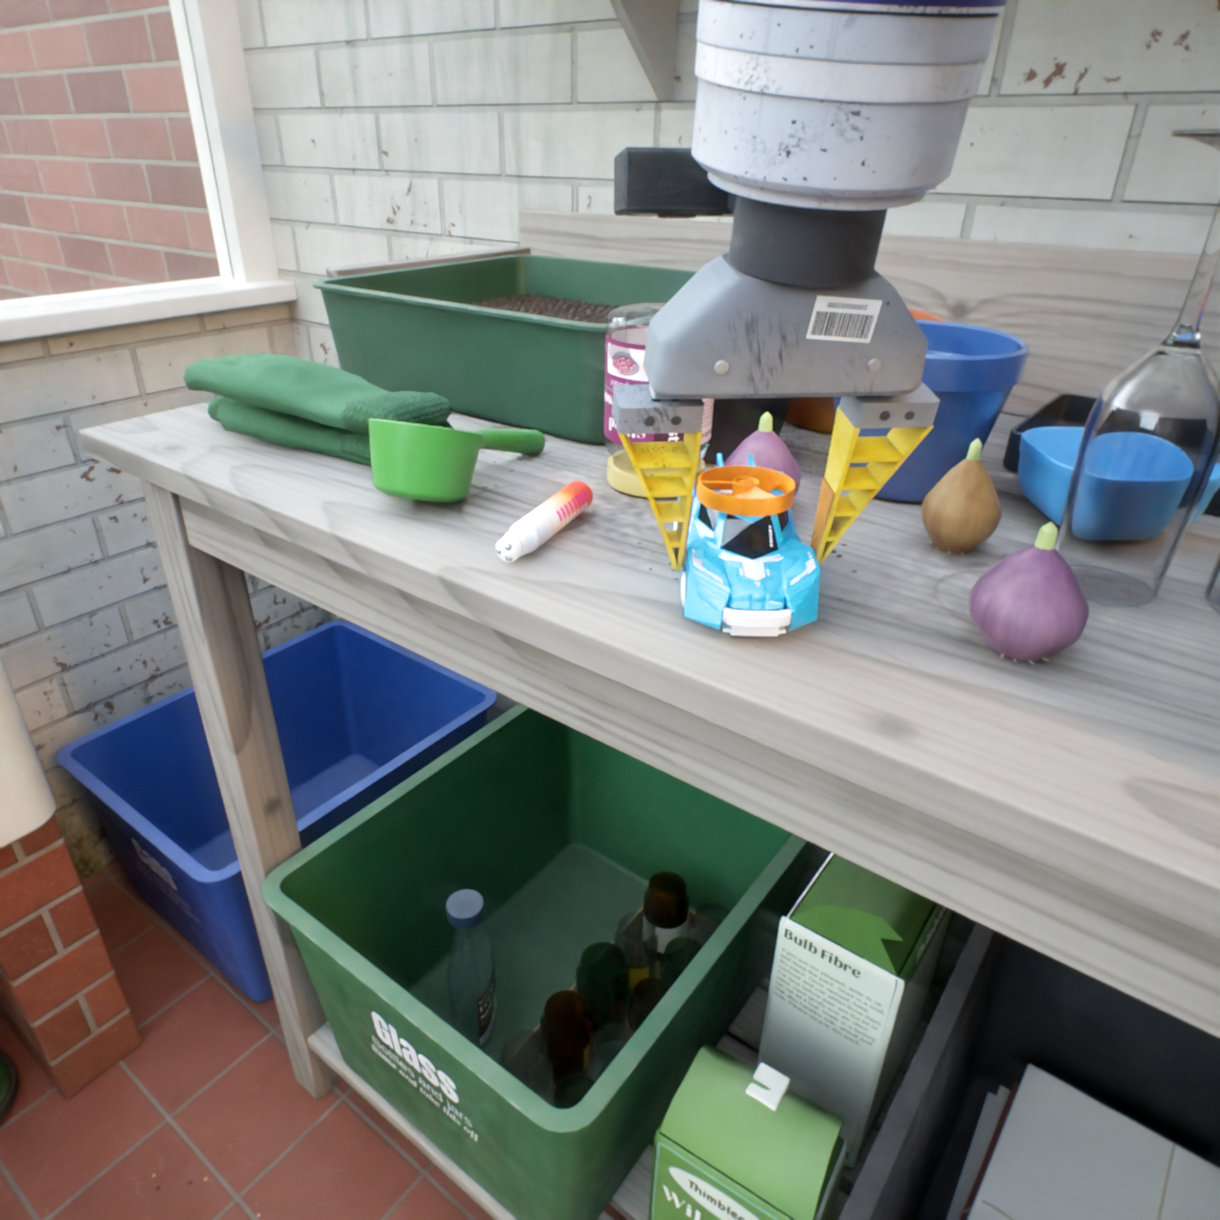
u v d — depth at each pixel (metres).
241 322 1.348
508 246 1.082
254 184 1.314
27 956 0.990
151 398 1.271
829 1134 0.693
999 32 0.695
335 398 0.619
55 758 1.318
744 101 0.276
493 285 0.962
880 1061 0.821
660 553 0.496
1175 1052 0.860
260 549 0.651
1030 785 0.319
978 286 0.740
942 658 0.398
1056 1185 0.791
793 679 0.381
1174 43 0.634
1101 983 0.884
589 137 0.955
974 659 0.397
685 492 0.388
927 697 0.369
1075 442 0.569
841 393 0.355
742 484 0.434
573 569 0.476
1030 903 0.360
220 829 1.501
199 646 0.778
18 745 0.884
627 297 0.925
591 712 0.487
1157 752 0.338
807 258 0.310
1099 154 0.685
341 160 1.205
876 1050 0.815
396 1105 0.950
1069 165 0.700
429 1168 1.026
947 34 0.254
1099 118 0.677
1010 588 0.378
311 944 0.874
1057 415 0.722
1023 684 0.379
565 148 0.979
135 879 1.343
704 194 0.381
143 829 1.118
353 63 1.124
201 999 1.224
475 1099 0.775
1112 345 0.696
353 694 1.649
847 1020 0.821
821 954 0.812
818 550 0.424
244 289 1.305
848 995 0.809
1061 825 0.302
